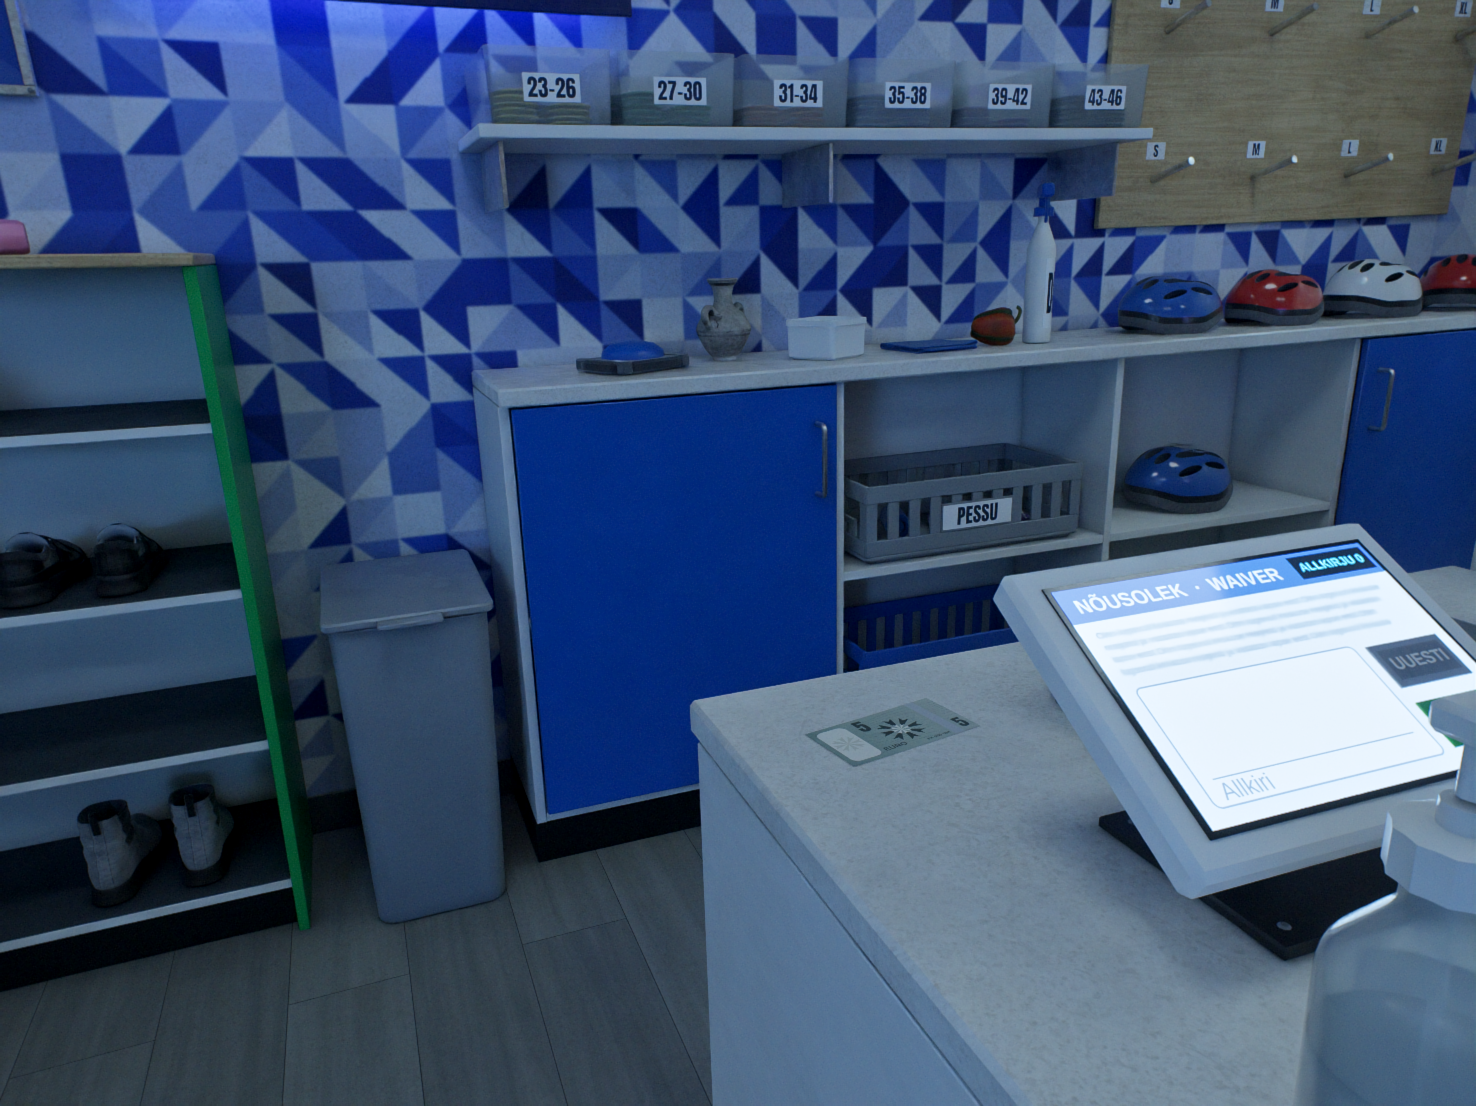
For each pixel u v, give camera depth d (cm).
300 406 189.0
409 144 184.1
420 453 198.5
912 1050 54.7
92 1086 149.3
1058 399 229.6
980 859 62.7
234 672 196.6
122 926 173.1
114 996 167.1
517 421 170.0
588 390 172.4
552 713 185.9
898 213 219.9
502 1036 155.0
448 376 196.5
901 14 208.9
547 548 177.5
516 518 175.9
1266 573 65.0
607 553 181.6
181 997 166.1
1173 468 235.2
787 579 195.6
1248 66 238.3
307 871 188.7
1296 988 51.6
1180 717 55.9
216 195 176.1
